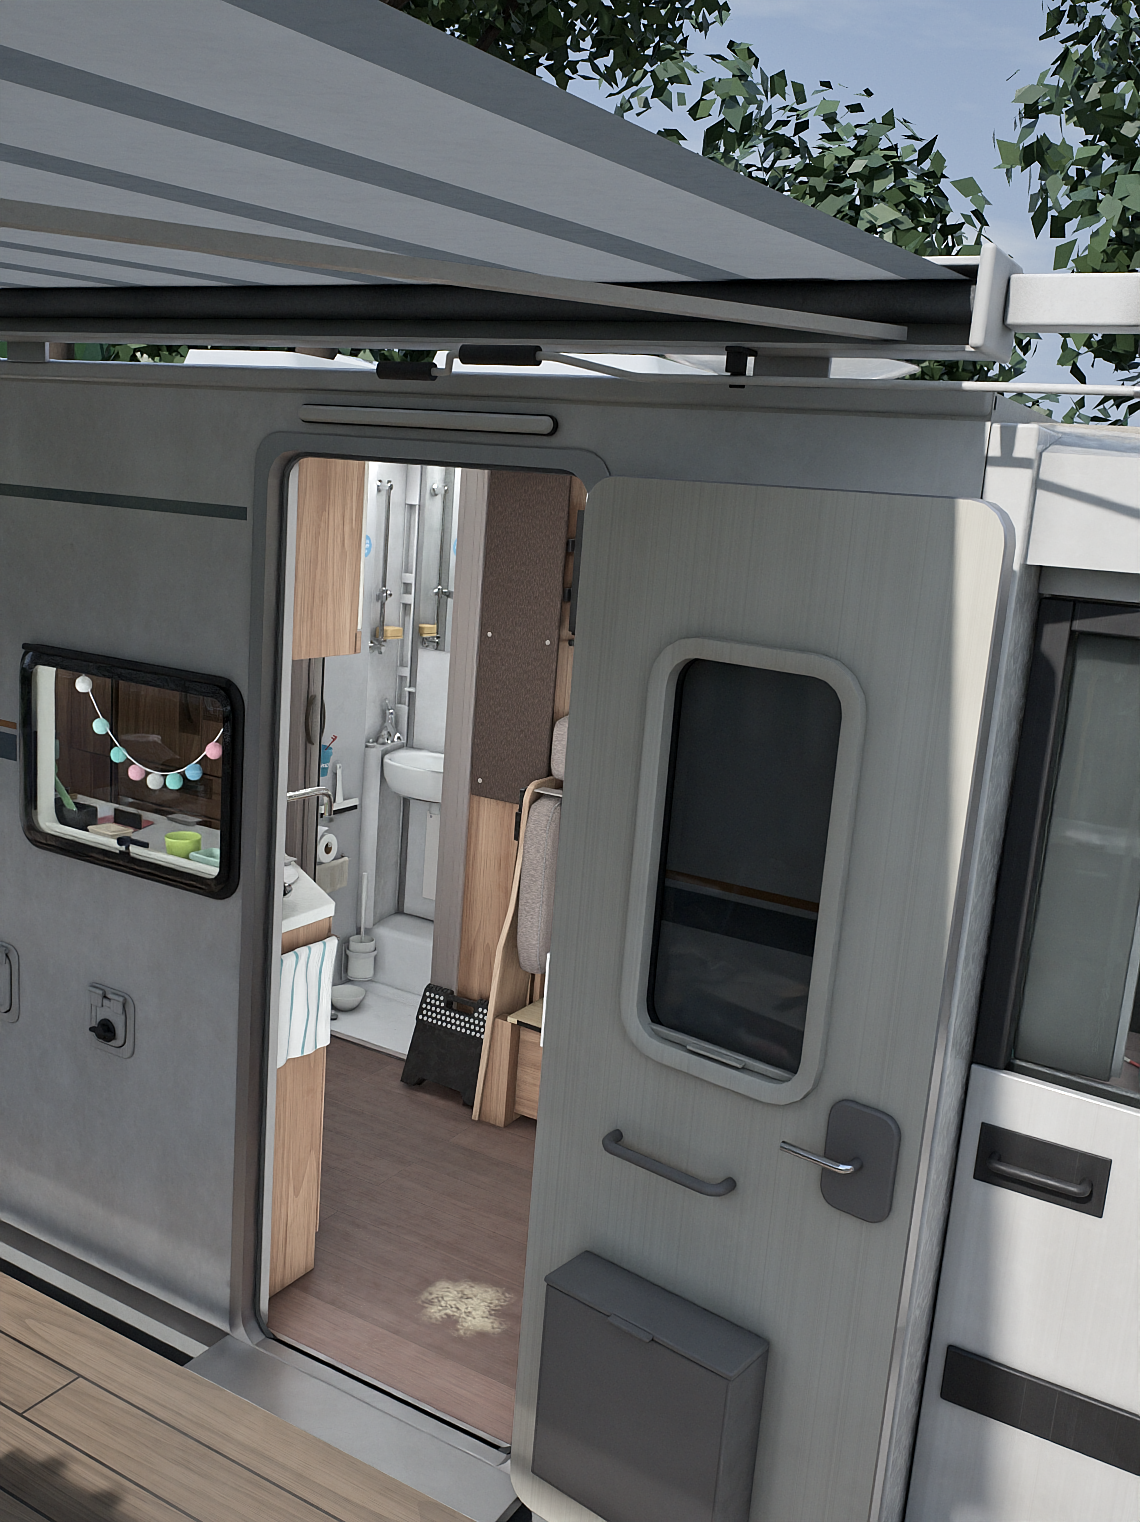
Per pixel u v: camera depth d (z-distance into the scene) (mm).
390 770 4733
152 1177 2968
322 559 2782
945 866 1824
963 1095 2170
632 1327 2093
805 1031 1973
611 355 2892
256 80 910
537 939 3799
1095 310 1691
